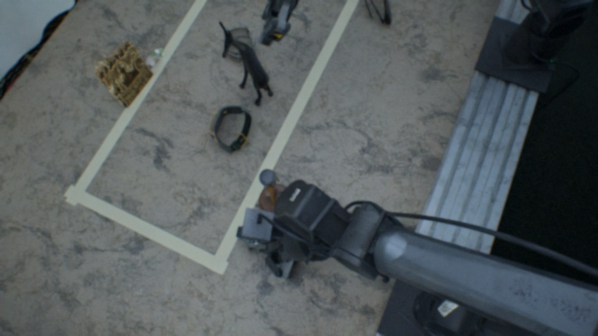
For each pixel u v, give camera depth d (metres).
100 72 0.710
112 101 0.826
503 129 0.730
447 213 0.683
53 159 0.788
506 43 0.764
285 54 0.848
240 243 0.719
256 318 0.677
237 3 0.897
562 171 1.633
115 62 0.727
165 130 0.800
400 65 0.829
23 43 0.856
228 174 0.764
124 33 0.882
